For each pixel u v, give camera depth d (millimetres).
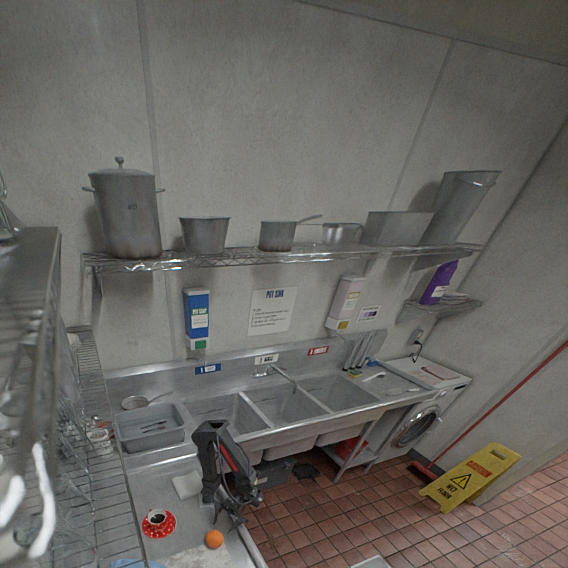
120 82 813
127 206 830
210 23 794
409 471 2508
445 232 1331
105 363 1421
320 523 2094
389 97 1054
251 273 1352
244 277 1354
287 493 2309
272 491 2324
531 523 2104
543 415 1717
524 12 1021
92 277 1134
